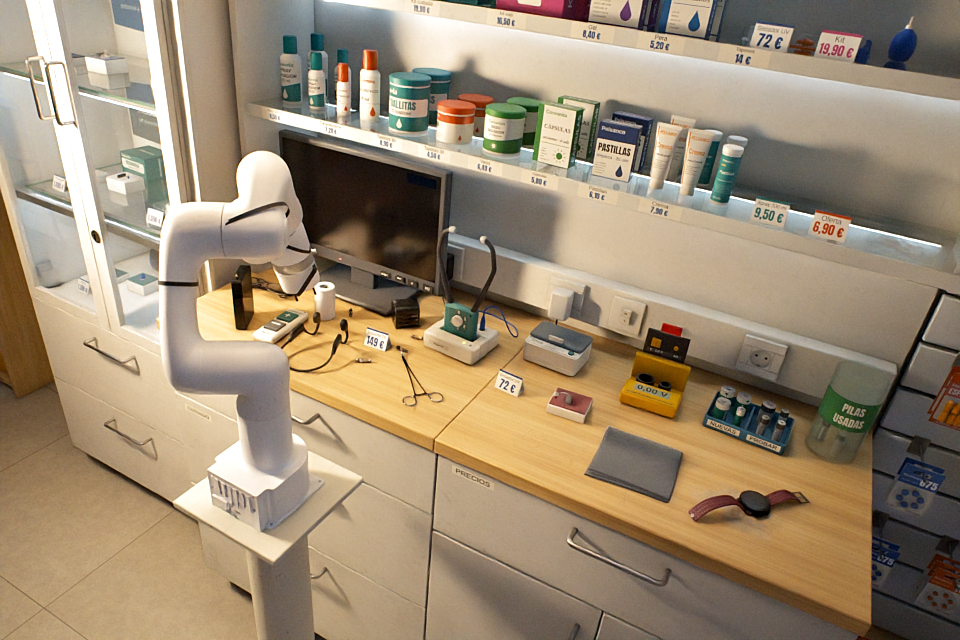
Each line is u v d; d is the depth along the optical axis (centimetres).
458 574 130.0
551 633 124.2
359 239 151.5
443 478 120.4
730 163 107.8
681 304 137.1
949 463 126.7
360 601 151.1
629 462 113.8
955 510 129.8
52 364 200.6
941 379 121.2
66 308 182.7
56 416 243.1
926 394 124.7
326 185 149.5
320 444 133.6
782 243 102.5
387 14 143.7
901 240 104.6
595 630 118.2
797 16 109.2
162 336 92.2
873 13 104.3
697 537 101.0
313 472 114.3
